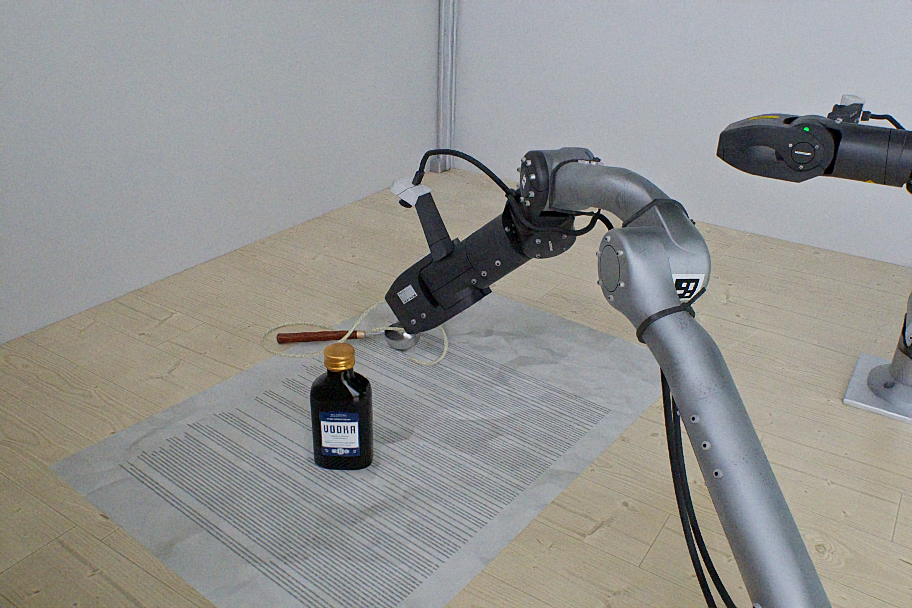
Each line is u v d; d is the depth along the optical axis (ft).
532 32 5.282
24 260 3.435
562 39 5.181
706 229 4.984
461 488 2.663
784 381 3.348
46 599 2.192
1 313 3.411
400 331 3.562
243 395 3.136
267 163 4.509
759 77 4.592
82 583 2.247
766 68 4.553
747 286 4.216
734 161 3.139
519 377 3.317
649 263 1.975
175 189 4.013
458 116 5.855
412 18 5.280
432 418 3.029
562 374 3.348
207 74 3.991
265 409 3.053
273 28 4.278
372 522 2.503
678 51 4.795
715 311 3.934
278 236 4.678
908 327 3.005
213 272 4.190
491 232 2.958
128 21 3.548
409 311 3.252
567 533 2.484
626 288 1.999
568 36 5.151
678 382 1.870
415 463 2.778
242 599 2.209
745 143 3.086
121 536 2.419
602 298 4.033
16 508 2.518
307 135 4.725
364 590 2.251
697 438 1.799
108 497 2.575
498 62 5.506
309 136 4.742
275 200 4.643
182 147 3.981
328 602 2.208
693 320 1.925
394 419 3.016
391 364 3.384
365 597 2.228
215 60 4.010
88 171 3.579
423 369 3.354
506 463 2.792
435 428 2.971
